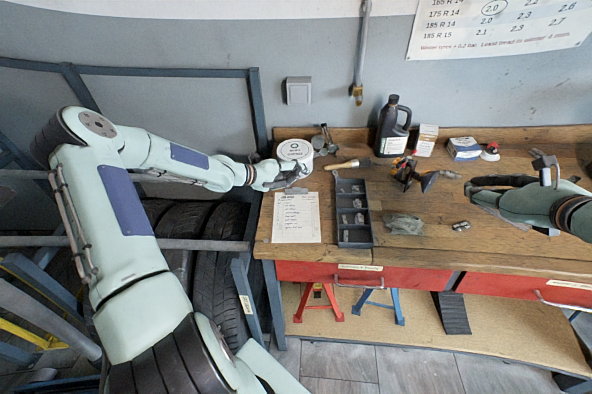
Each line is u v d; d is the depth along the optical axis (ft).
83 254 1.485
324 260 3.178
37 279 3.522
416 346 4.614
